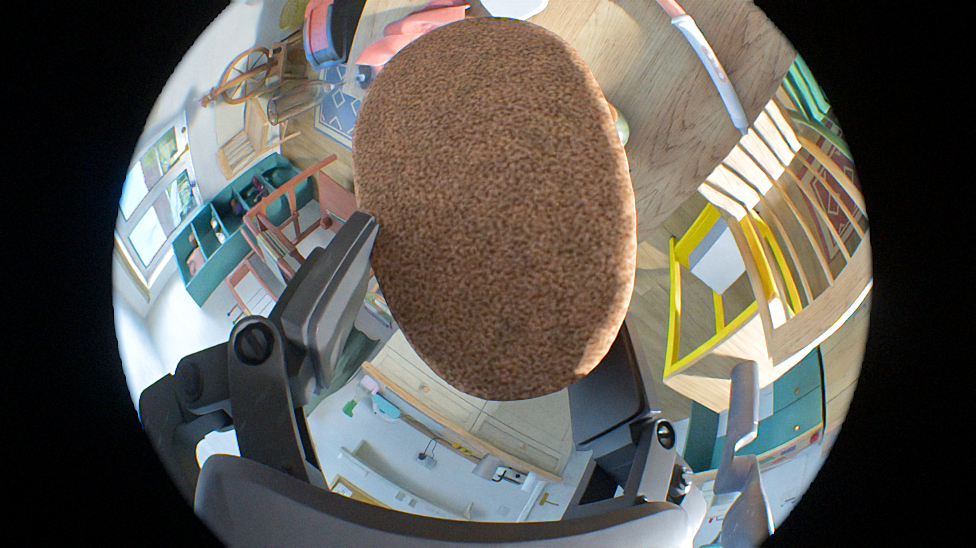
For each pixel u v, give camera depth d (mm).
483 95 64
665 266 1184
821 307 174
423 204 69
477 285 67
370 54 299
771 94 135
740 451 1010
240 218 1793
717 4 86
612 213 59
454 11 254
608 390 74
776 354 254
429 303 70
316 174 1978
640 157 332
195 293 1166
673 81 232
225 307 1428
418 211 70
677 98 246
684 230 1025
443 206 68
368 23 320
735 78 166
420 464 1546
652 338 1500
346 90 455
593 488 61
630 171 353
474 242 67
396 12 294
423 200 69
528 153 63
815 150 171
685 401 1712
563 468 1853
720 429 1388
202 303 1287
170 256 1076
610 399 72
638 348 75
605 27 223
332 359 60
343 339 69
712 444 1312
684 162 299
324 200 1828
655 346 1527
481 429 1345
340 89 1290
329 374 60
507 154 64
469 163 66
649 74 244
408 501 1357
